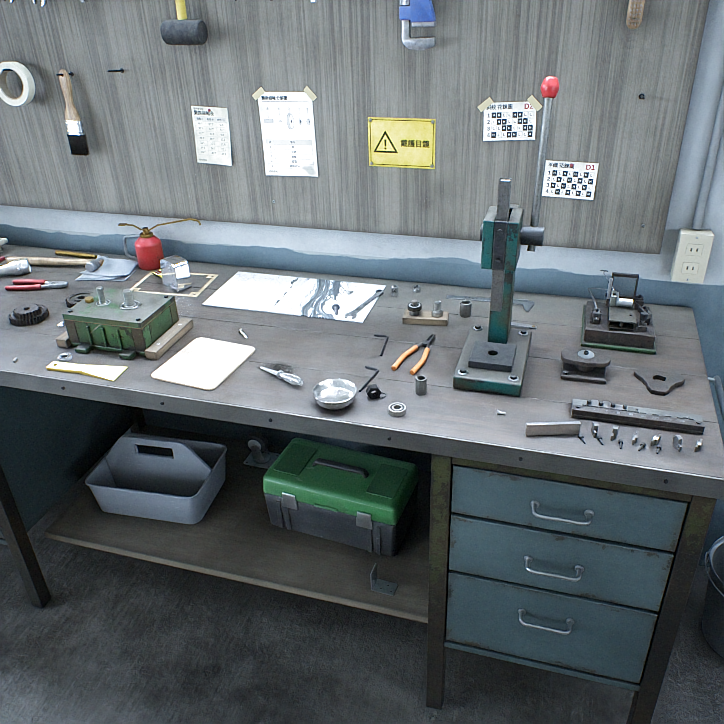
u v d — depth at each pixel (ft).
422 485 7.050
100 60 6.053
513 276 4.887
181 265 6.185
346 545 6.374
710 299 5.660
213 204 6.440
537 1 4.877
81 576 7.124
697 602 6.598
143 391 4.868
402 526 6.248
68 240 7.279
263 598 6.806
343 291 6.156
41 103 6.436
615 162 5.253
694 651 6.147
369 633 6.418
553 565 4.613
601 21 4.825
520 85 5.178
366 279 6.392
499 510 4.513
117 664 6.222
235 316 5.826
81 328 5.341
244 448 7.673
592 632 4.814
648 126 5.066
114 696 5.953
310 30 5.418
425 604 5.773
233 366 5.091
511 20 4.982
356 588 5.941
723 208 5.292
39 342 5.541
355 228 6.145
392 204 5.934
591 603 4.683
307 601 6.757
